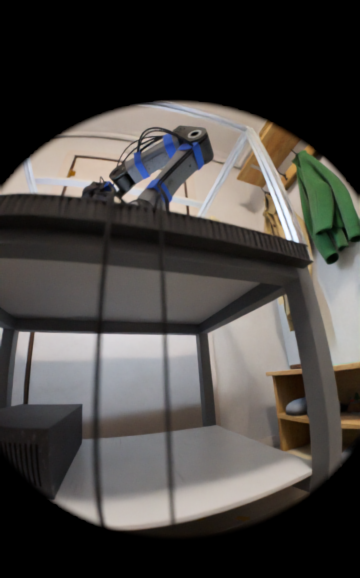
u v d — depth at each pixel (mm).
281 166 1262
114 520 235
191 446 575
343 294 897
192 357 1065
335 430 324
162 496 313
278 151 1158
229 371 1100
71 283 479
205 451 526
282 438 889
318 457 327
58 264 395
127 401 910
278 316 1326
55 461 319
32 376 824
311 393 366
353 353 836
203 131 420
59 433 363
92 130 1335
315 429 347
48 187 1125
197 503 286
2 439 270
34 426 309
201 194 1481
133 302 626
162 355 1022
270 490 300
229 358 1124
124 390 921
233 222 1482
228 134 1469
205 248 331
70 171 1192
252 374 1136
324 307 1003
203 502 287
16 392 771
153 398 947
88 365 909
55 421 361
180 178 469
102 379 908
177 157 442
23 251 274
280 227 1149
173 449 557
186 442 615
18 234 257
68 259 308
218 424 982
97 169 1281
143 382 956
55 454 324
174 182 464
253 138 575
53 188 1119
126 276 464
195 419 972
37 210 236
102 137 1407
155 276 472
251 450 501
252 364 1156
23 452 276
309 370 376
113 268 427
